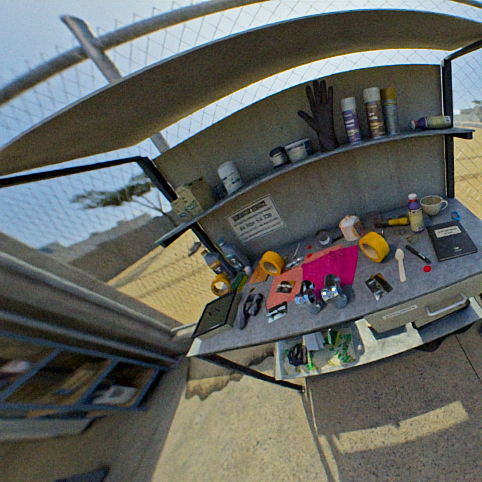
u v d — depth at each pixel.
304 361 0.700
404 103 0.626
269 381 0.514
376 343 0.875
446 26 0.262
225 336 0.291
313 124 0.413
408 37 0.337
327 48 0.274
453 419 0.730
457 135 0.693
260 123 0.368
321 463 0.376
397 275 0.581
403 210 0.924
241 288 0.480
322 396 0.749
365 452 0.506
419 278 0.569
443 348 1.116
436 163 0.882
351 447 0.514
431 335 0.925
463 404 0.806
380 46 0.390
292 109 0.418
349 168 0.702
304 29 0.135
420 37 0.346
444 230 0.743
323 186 0.688
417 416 0.743
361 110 0.569
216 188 0.327
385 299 0.506
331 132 0.458
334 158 0.641
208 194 0.294
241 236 0.552
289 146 0.420
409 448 0.568
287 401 0.633
